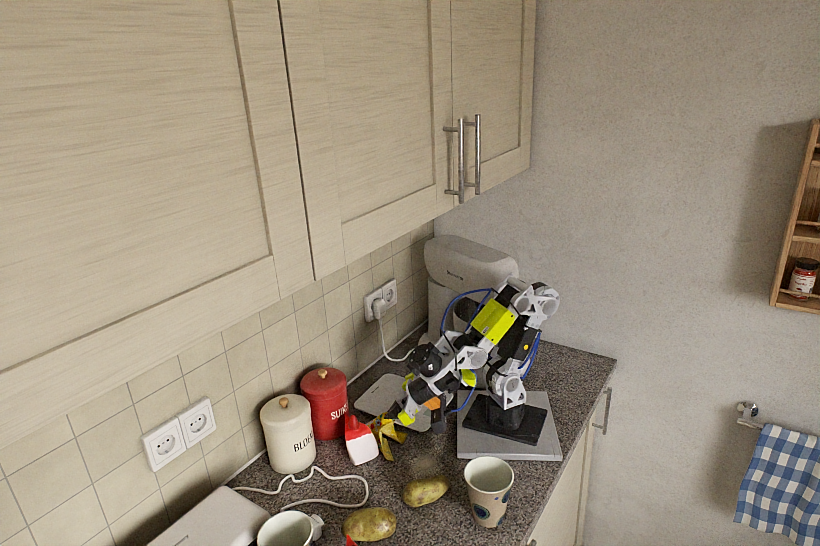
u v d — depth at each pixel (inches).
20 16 17.28
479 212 63.02
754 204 46.85
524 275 62.59
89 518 35.35
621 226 54.13
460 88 41.60
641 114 49.42
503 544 38.17
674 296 53.60
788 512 51.83
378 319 58.82
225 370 42.89
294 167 28.24
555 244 58.95
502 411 47.62
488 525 39.36
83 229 20.10
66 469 33.47
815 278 46.05
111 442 35.70
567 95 52.58
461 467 45.35
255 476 45.54
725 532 59.62
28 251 18.68
